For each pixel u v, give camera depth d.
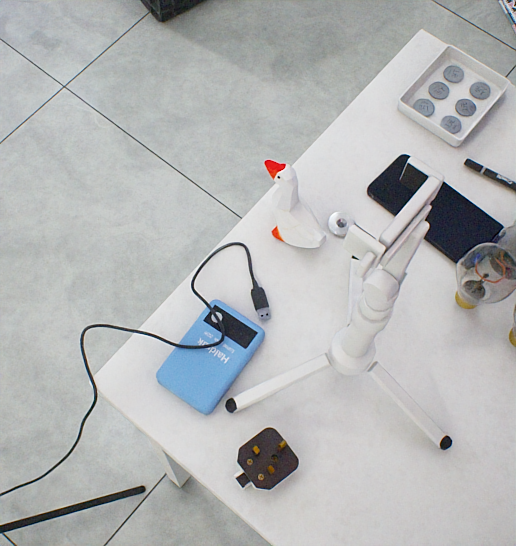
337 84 1.811
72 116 1.771
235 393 0.757
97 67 1.828
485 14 1.900
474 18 1.894
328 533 0.705
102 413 1.492
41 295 1.591
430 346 0.778
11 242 1.640
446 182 0.856
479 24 1.887
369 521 0.709
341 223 0.834
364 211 0.840
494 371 0.768
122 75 1.819
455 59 0.919
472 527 0.708
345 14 1.897
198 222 1.661
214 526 1.408
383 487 0.722
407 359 0.773
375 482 0.724
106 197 1.685
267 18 1.891
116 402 0.753
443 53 0.911
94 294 1.592
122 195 1.687
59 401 1.501
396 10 1.903
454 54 0.914
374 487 0.722
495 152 0.872
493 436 0.742
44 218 1.663
